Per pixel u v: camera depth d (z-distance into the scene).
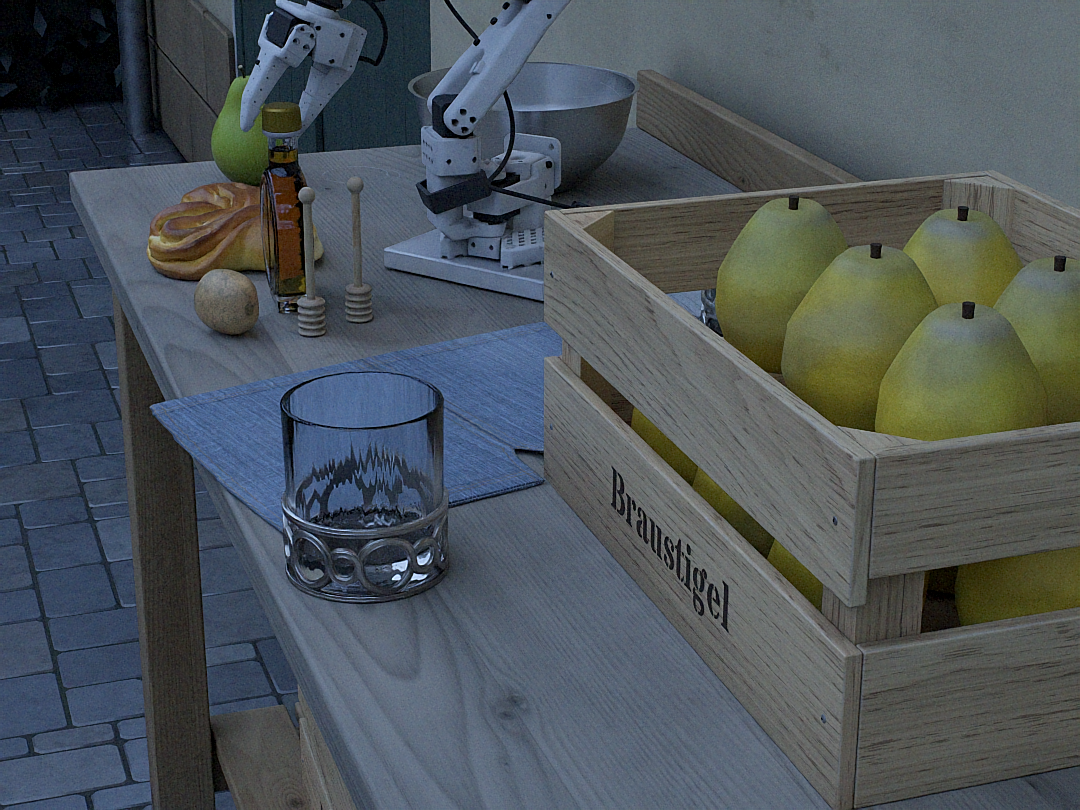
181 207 1.656
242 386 1.390
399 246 1.649
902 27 1.637
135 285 1.612
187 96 5.104
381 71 3.310
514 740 0.958
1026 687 0.909
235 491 1.223
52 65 5.801
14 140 5.500
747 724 0.972
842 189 1.241
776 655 0.941
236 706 2.632
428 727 0.969
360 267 1.516
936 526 0.863
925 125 1.620
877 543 0.856
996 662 0.899
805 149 1.831
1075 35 1.407
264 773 2.063
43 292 4.256
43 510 3.213
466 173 1.569
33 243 4.590
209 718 2.108
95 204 1.836
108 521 3.175
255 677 2.706
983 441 0.857
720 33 1.980
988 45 1.516
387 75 3.276
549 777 0.927
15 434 3.514
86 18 5.837
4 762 2.504
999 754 0.918
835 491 0.861
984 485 0.863
